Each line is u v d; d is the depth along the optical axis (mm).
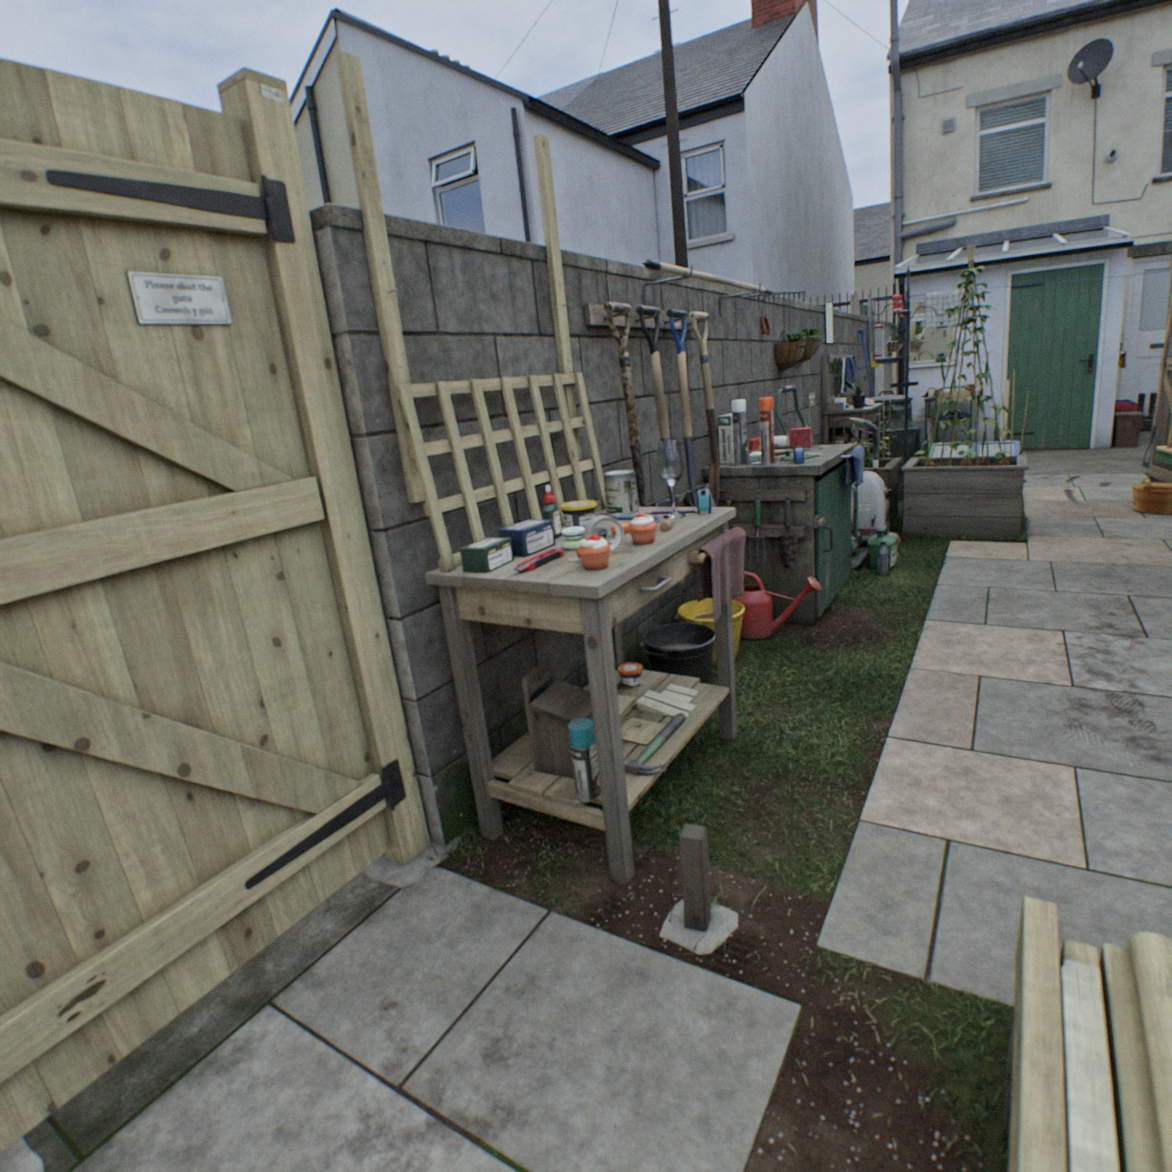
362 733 1656
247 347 1337
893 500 4755
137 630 1195
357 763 1648
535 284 2012
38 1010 1058
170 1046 1290
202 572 1292
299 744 1503
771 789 1945
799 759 2081
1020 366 7588
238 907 1365
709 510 1983
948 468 4256
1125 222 8187
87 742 1115
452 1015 1315
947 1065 1109
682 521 1924
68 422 1079
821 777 1975
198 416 1264
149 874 1234
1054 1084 780
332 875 1601
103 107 1077
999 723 2144
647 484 2723
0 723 1007
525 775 1783
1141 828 1598
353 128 1398
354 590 1574
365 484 1568
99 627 1141
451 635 1685
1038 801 1748
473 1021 1296
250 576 1378
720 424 3212
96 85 1065
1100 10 7580
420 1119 1116
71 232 1058
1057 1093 769
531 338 2012
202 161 1227
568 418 2090
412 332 1618
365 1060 1233
